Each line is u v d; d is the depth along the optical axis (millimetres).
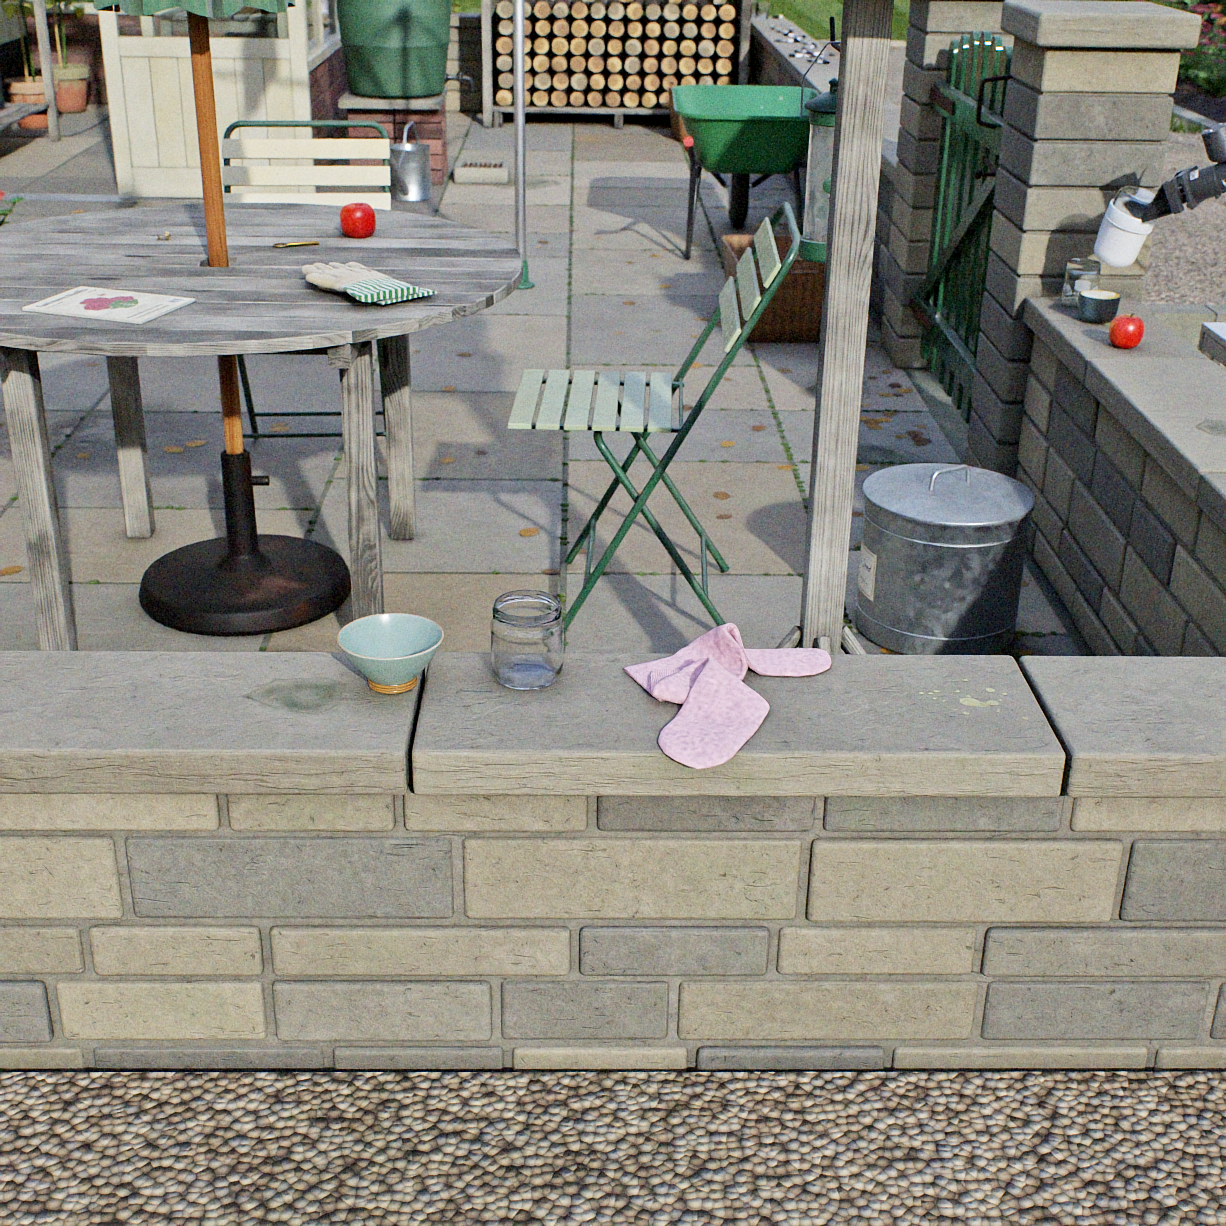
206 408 4697
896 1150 1912
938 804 1892
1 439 4424
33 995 1976
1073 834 1922
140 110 7259
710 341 5427
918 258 5026
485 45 9333
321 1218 1803
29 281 3063
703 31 9388
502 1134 1925
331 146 4176
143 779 1824
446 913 1945
